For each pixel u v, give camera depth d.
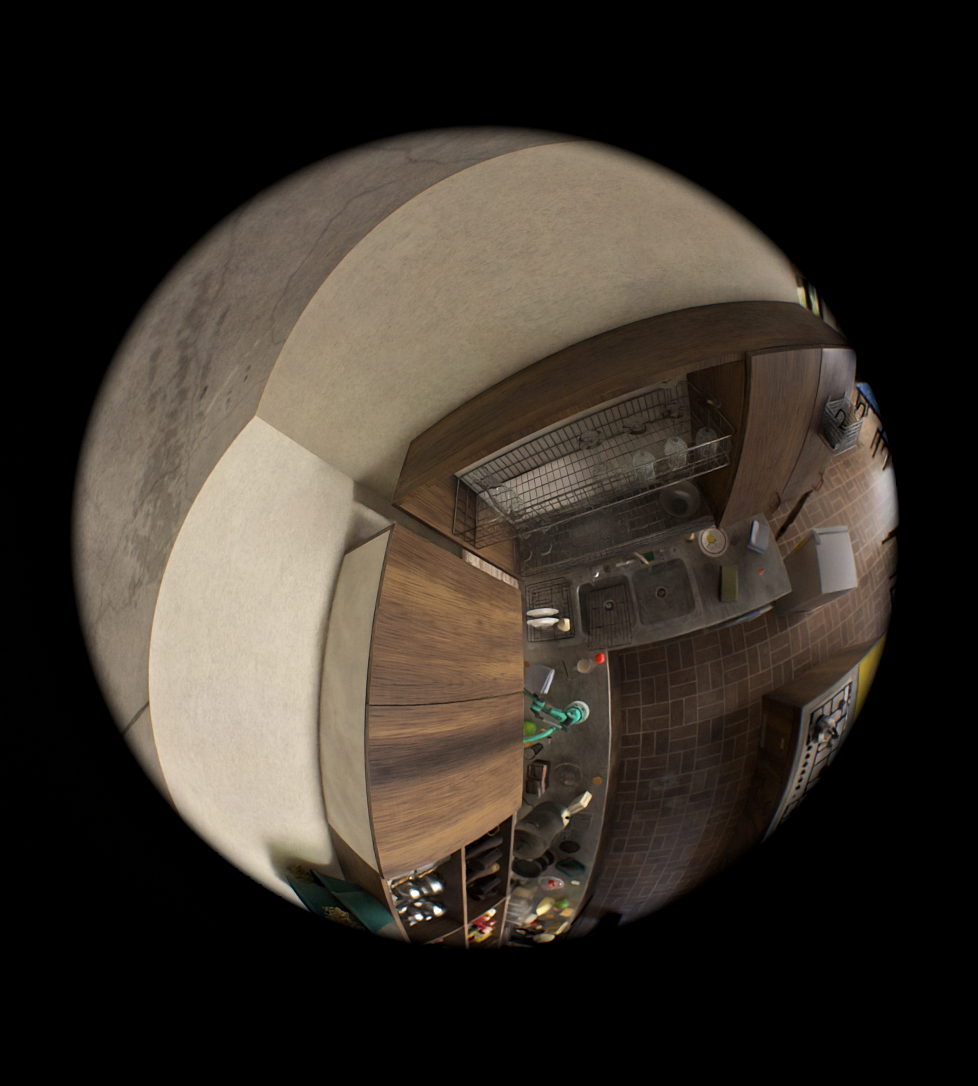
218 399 0.259
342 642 0.578
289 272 0.146
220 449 0.420
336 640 0.605
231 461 0.494
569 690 1.283
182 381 0.106
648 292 0.295
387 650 0.504
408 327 0.446
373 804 0.278
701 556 1.113
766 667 0.890
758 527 0.848
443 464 0.546
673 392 0.519
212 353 0.139
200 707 0.216
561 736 1.151
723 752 0.776
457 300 0.392
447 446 0.577
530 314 0.421
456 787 0.463
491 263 0.306
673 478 0.819
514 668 0.902
